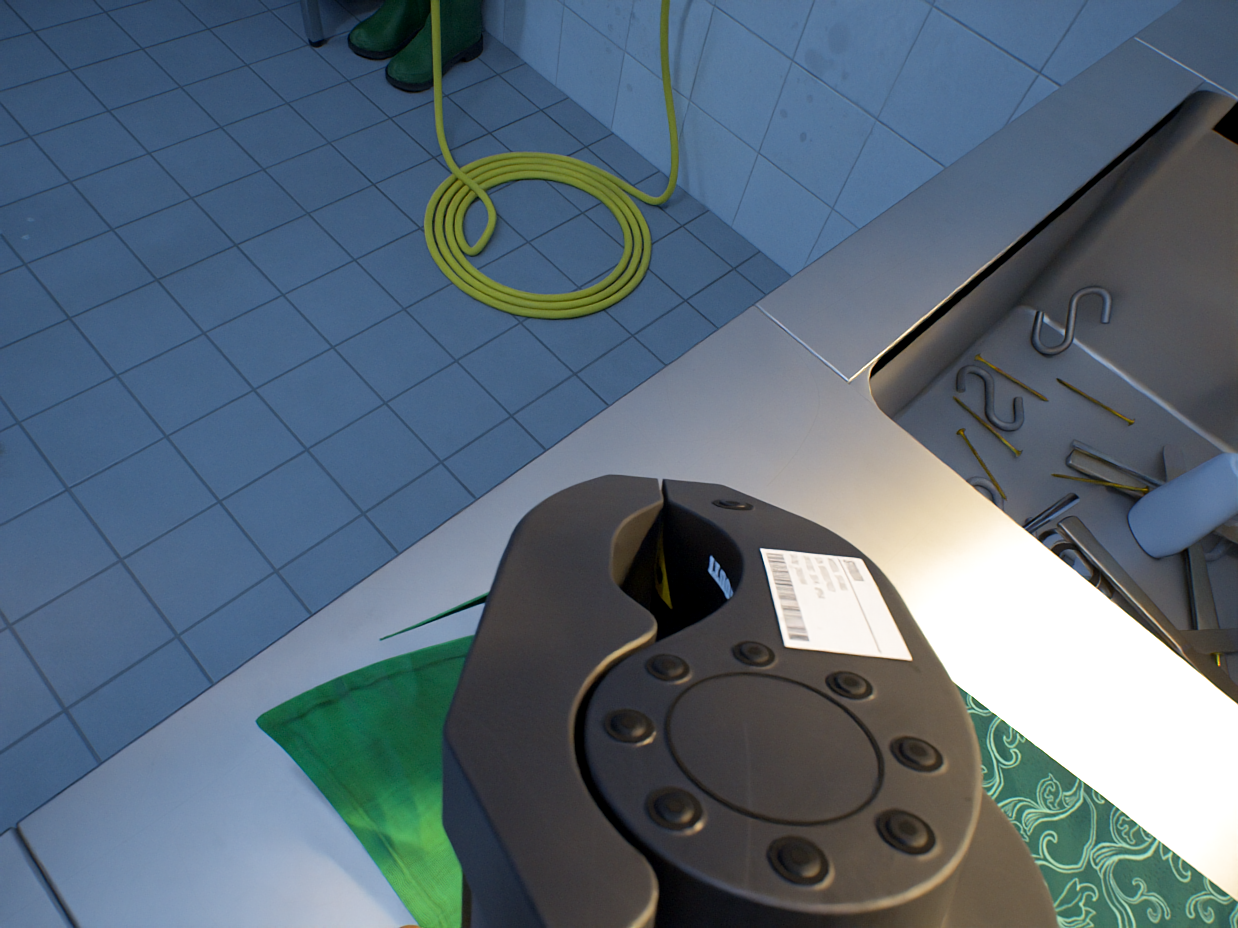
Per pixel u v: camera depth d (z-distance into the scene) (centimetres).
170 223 157.3
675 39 164.7
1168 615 68.4
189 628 118.3
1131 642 36.7
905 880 7.3
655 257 173.4
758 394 40.9
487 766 8.1
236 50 187.0
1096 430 78.2
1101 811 32.2
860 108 143.6
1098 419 79.0
